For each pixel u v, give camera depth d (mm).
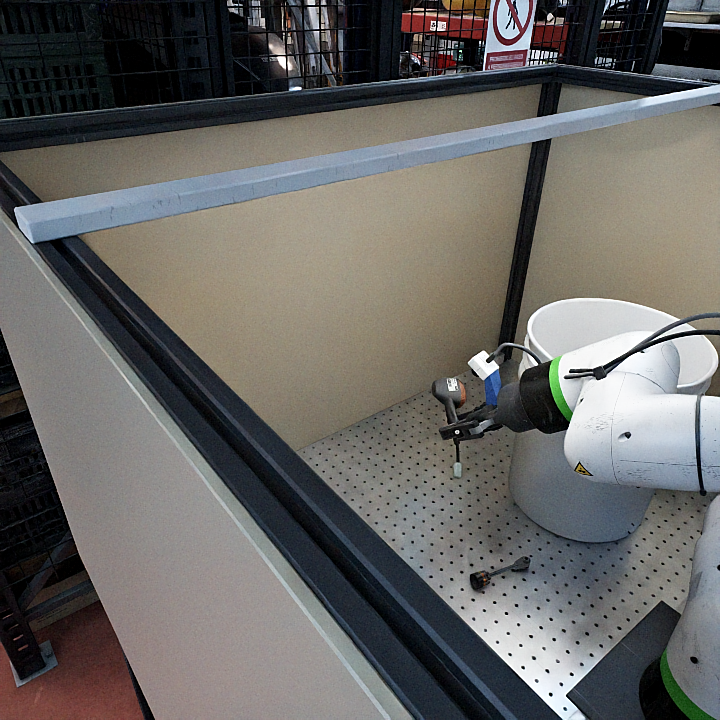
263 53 1733
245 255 1023
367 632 170
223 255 997
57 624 1922
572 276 1414
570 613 996
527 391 841
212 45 1320
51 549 1725
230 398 262
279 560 190
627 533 1126
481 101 1202
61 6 1371
